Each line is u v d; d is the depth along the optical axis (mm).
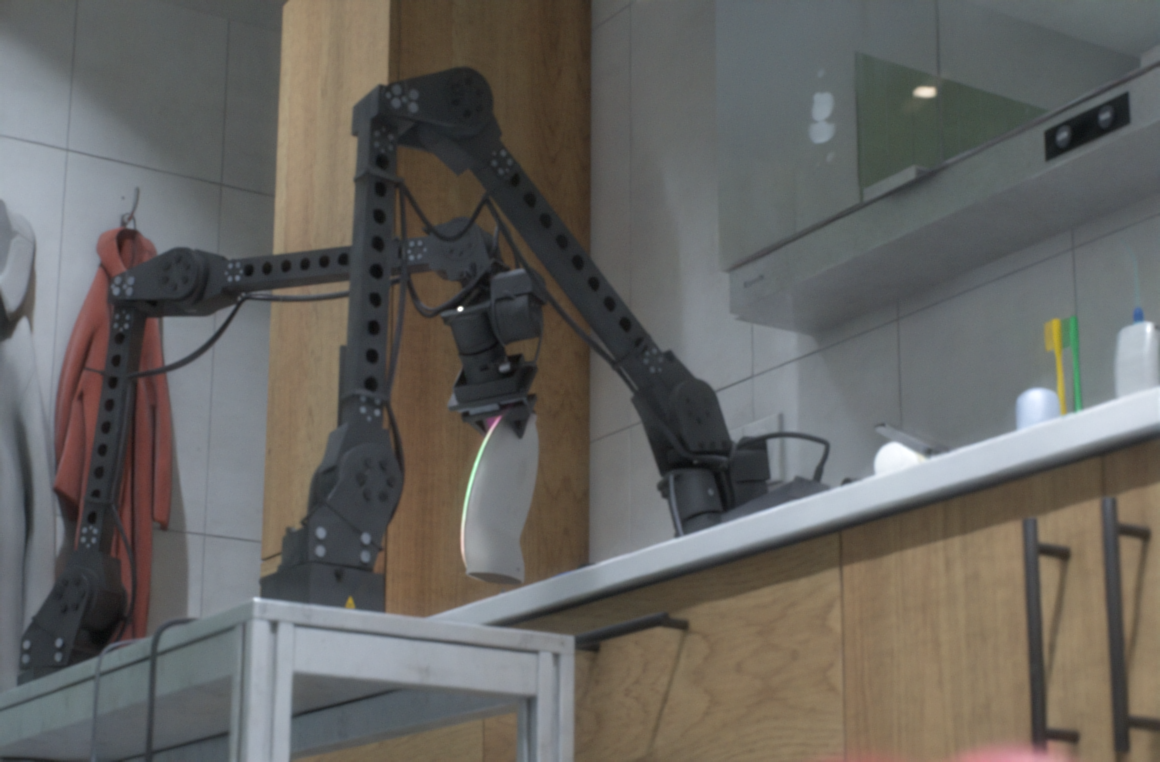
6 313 3673
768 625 1988
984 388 2496
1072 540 1669
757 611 2005
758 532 2000
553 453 3189
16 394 3640
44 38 3887
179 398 3891
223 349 3957
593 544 3182
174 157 3980
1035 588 1640
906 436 2401
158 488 3762
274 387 3373
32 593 3570
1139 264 2312
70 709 2219
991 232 2419
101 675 2170
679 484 2345
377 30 3215
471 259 2654
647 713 2139
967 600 1762
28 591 3579
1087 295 2373
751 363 2899
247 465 3937
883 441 2640
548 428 3193
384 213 2246
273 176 4085
